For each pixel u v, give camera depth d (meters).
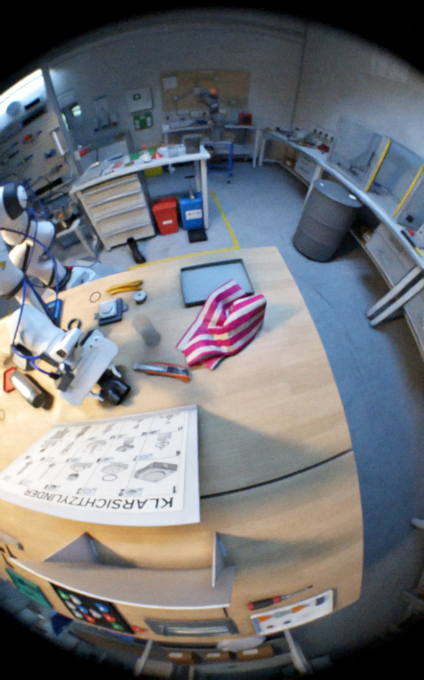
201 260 0.671
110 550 0.328
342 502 0.389
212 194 2.256
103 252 1.865
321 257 1.726
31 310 0.324
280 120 1.998
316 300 1.629
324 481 0.418
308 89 1.139
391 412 1.261
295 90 1.318
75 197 1.269
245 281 0.633
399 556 0.657
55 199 2.674
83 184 1.071
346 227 1.349
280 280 0.641
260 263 0.668
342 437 0.460
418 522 0.719
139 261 1.743
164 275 0.647
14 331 0.299
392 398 1.304
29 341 0.319
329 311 1.592
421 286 0.905
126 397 0.503
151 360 0.541
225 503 0.407
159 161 1.122
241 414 0.491
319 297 1.642
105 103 1.173
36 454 0.299
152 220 1.805
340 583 0.255
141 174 1.354
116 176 1.213
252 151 2.672
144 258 1.752
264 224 2.000
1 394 0.481
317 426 0.475
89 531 0.346
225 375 0.527
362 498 1.021
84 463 0.285
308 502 0.399
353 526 0.351
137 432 0.399
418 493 0.935
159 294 0.619
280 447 0.459
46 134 0.655
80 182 1.052
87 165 1.855
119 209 1.439
